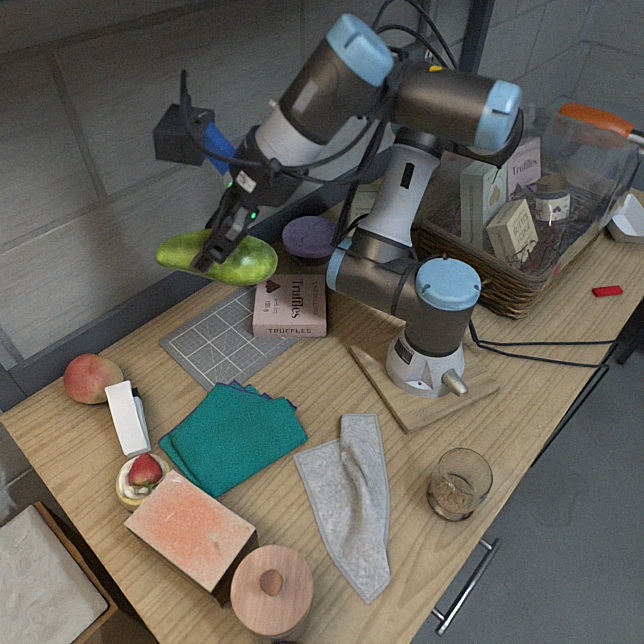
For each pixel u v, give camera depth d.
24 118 0.606
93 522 0.646
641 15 1.788
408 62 0.475
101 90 0.659
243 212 0.505
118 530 0.640
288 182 0.485
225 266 0.570
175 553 0.536
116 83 0.669
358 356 0.826
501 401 0.787
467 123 0.454
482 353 0.853
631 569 1.453
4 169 0.620
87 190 0.721
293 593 0.501
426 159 0.675
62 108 0.634
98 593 0.783
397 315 0.705
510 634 1.335
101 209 0.755
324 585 0.601
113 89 0.670
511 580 1.428
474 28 1.231
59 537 0.849
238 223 0.488
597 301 0.947
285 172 0.478
